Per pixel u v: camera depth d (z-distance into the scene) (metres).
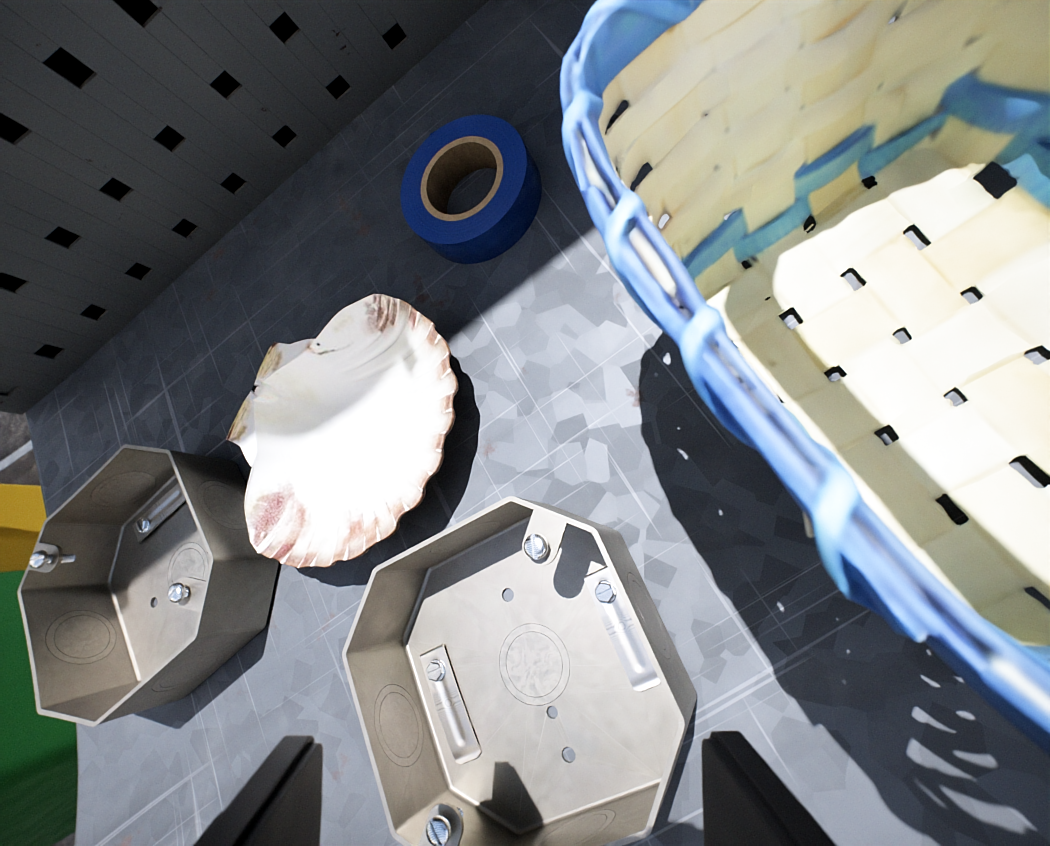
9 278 0.317
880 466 0.182
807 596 0.189
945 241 0.194
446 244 0.251
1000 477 0.173
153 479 0.297
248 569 0.251
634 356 0.228
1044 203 0.180
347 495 0.255
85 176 0.274
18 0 0.228
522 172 0.244
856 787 0.174
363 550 0.223
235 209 0.325
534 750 0.208
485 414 0.247
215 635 0.238
